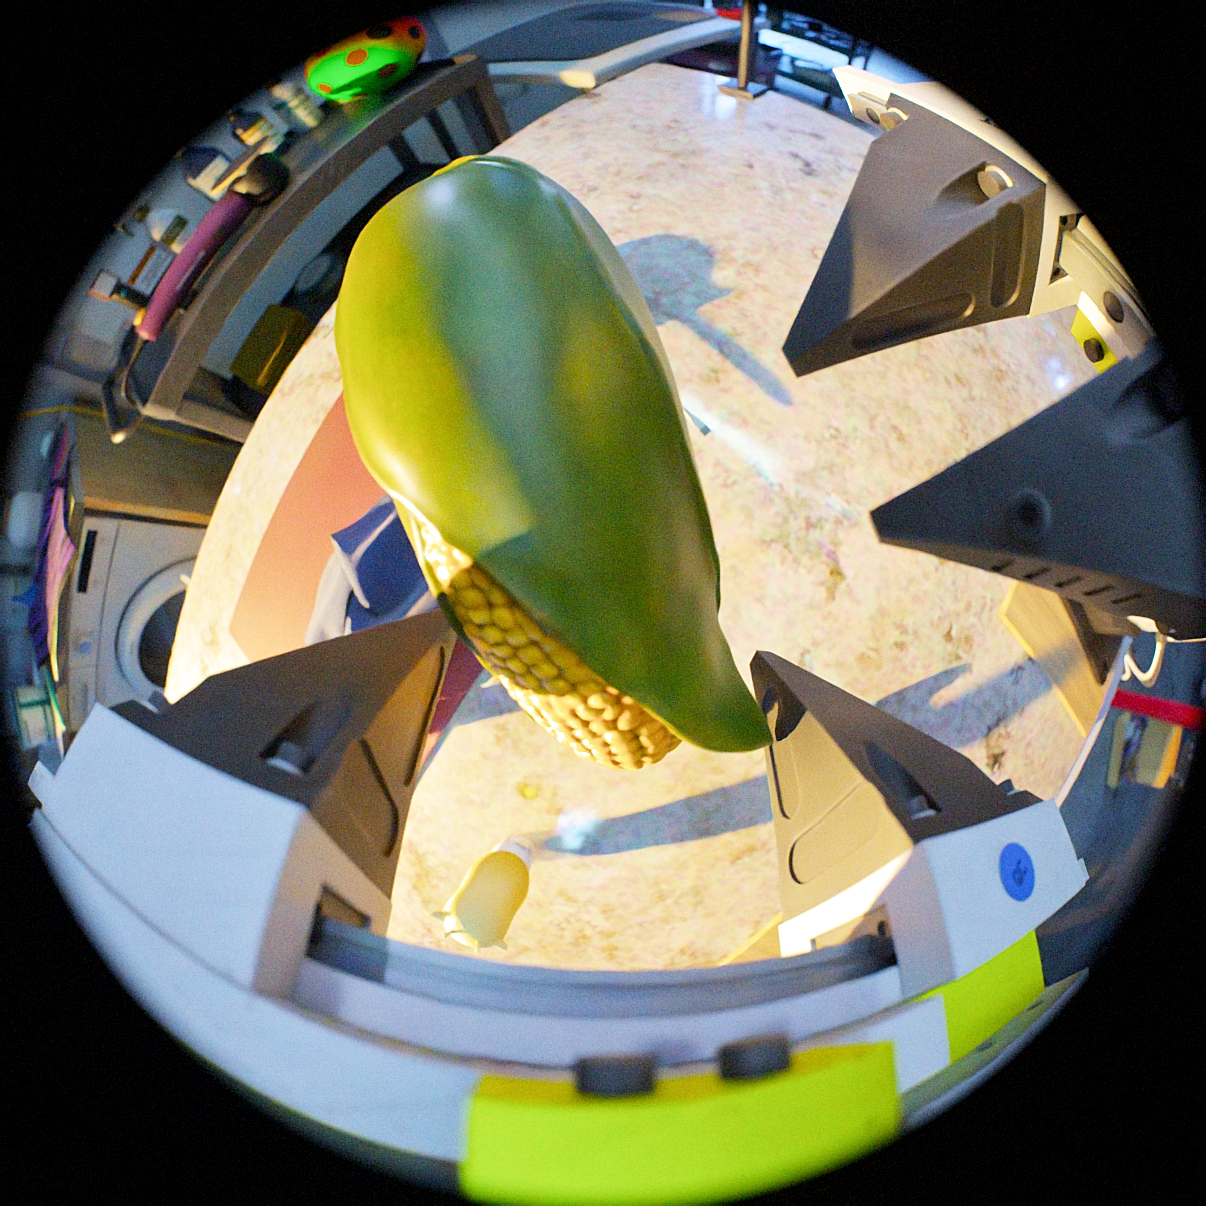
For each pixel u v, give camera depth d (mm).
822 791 63
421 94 274
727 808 326
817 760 67
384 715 55
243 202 271
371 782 53
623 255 330
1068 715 274
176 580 666
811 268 308
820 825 62
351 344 56
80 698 455
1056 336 259
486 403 54
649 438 65
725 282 319
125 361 347
